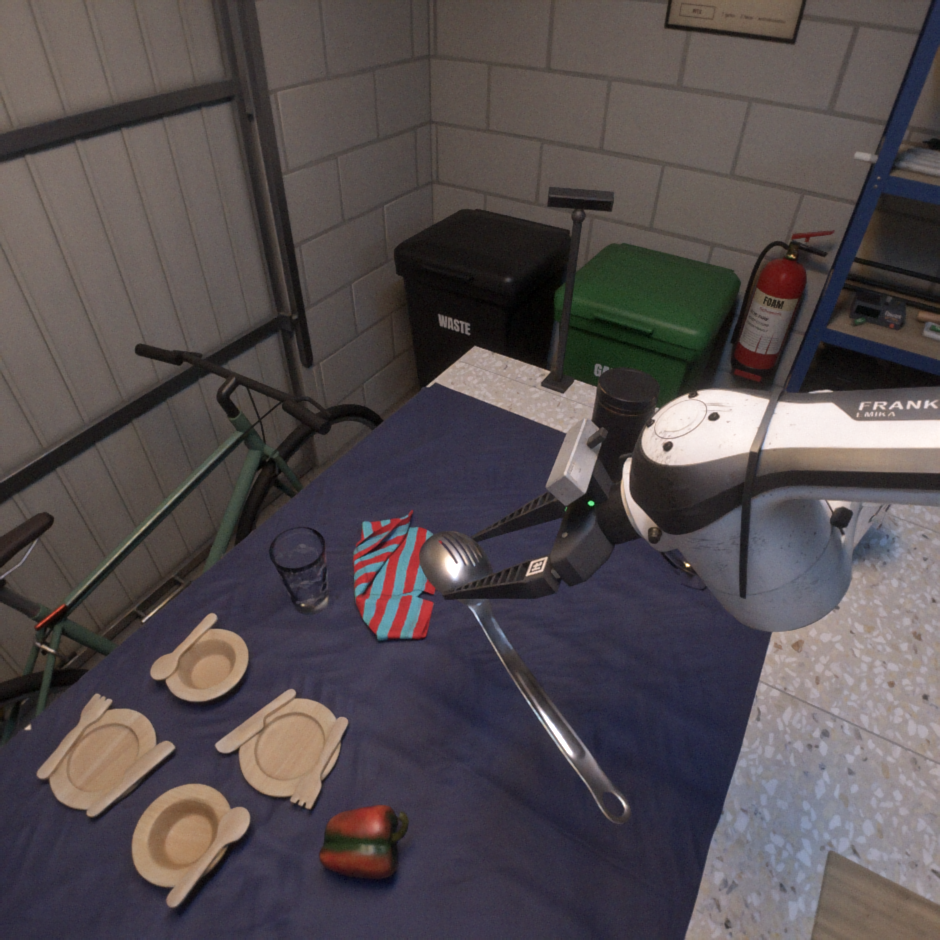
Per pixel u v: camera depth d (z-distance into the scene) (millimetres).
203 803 726
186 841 711
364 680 881
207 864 668
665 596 1005
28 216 1298
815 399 332
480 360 1523
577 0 1855
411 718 843
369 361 2575
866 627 969
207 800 725
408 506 1145
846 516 373
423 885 693
